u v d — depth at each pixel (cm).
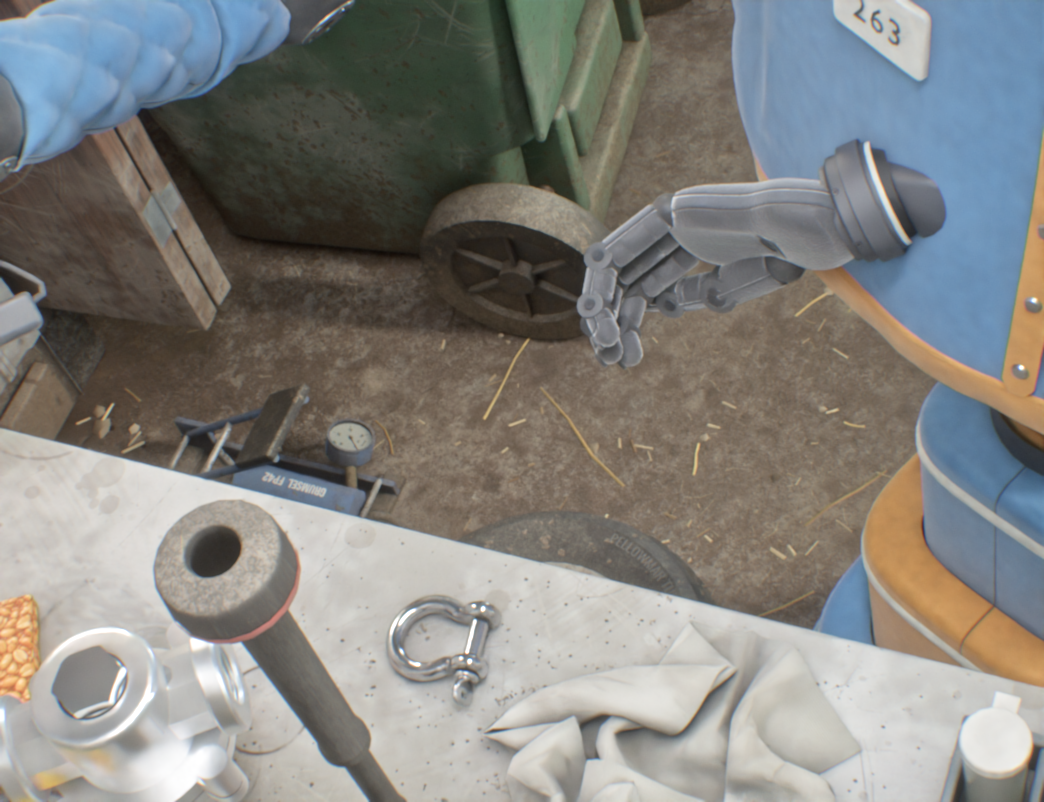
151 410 243.0
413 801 101.1
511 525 204.2
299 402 210.3
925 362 104.2
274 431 208.9
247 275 252.3
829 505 215.1
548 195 217.8
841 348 226.7
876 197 96.5
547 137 224.2
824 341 227.8
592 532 201.9
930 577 139.5
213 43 101.7
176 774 94.4
